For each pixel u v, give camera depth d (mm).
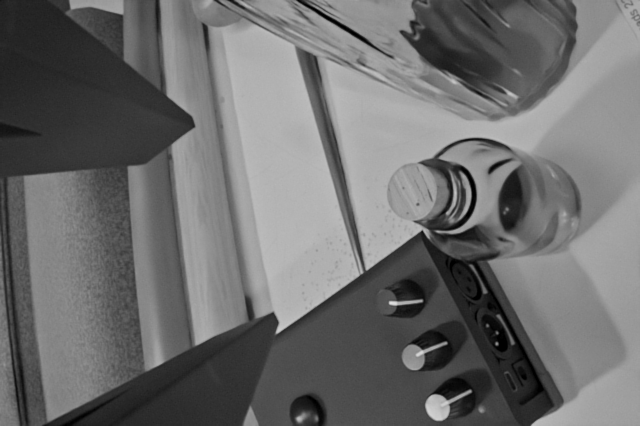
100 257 458
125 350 445
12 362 487
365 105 284
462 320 196
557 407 203
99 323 444
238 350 54
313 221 304
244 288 339
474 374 192
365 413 222
